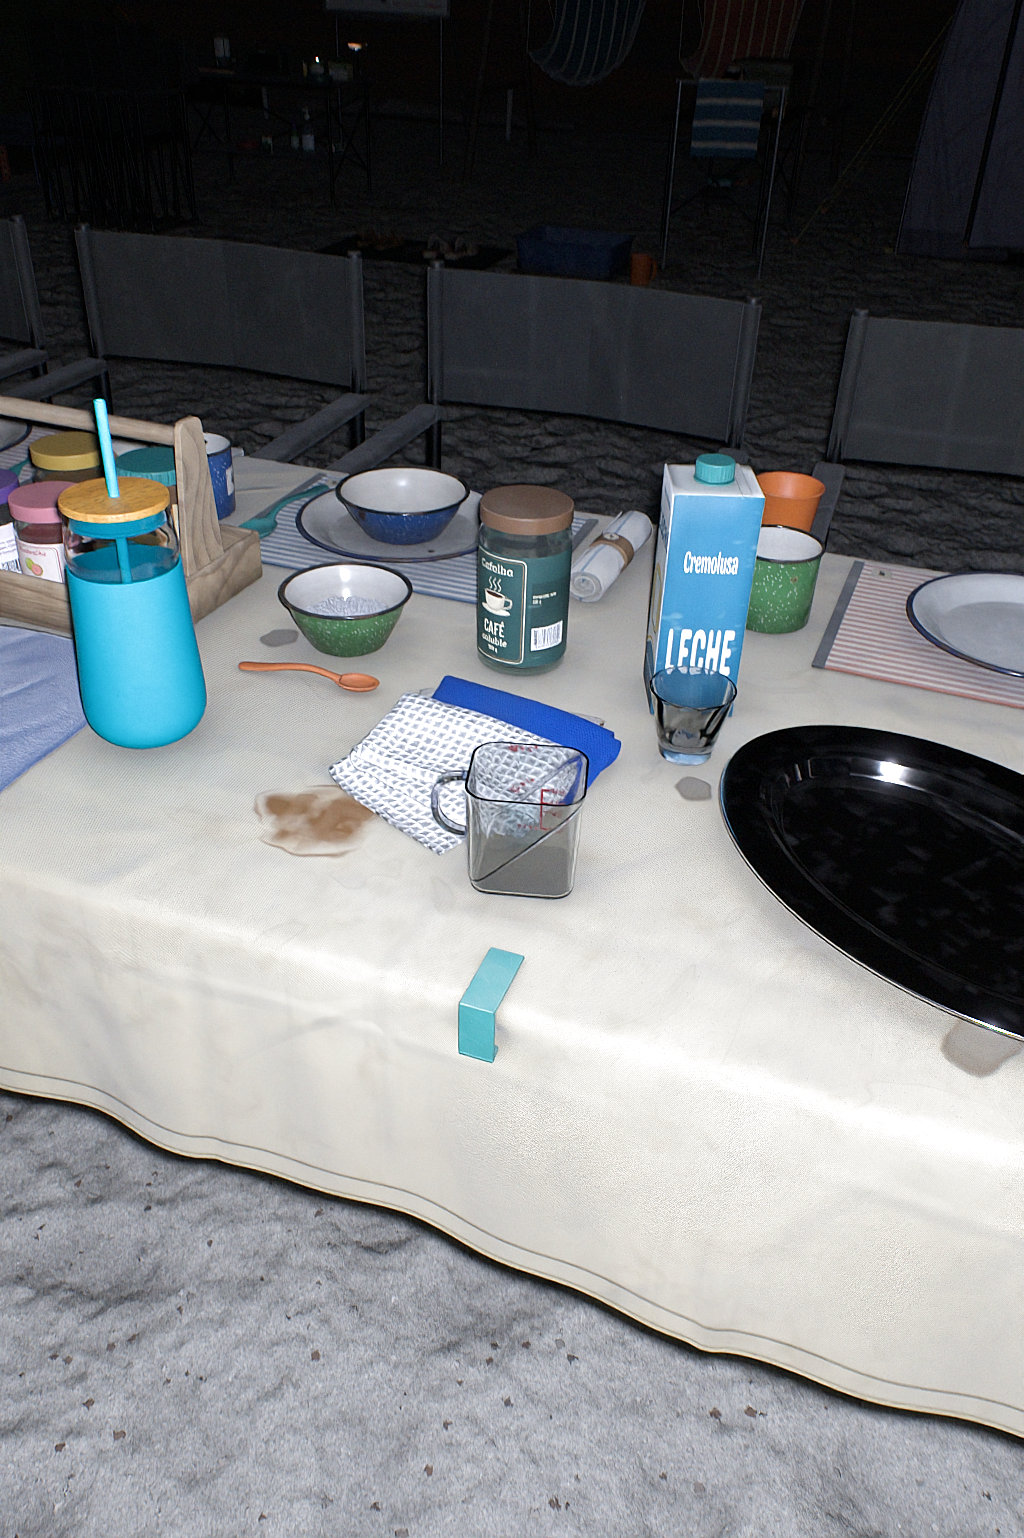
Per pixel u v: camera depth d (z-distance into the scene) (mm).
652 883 867
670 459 3761
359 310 1988
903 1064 731
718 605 1001
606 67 8377
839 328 5218
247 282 2056
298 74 7415
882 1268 748
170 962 839
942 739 1044
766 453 3838
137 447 1506
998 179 6278
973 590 1262
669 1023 753
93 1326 1341
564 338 1929
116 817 911
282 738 1010
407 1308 1372
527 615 1070
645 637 1184
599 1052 744
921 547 3249
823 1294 776
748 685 1111
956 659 1159
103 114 6141
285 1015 830
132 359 4467
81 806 921
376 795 938
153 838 890
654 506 3430
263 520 1363
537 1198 825
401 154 9298
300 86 6985
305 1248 1431
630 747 1016
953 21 6001
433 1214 895
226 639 1151
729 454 1867
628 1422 1273
